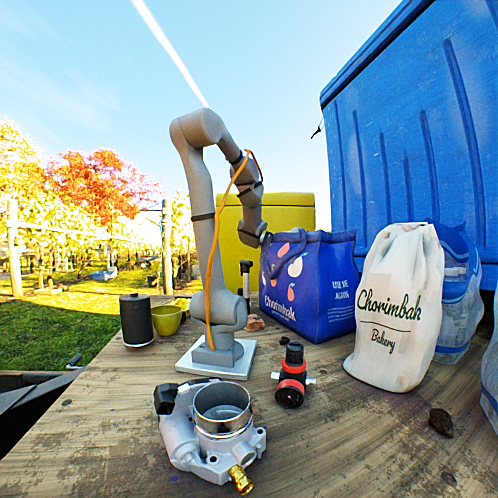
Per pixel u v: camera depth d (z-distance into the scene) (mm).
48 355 937
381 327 286
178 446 140
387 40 500
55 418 159
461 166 381
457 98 352
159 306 522
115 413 195
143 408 216
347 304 503
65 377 315
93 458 128
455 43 314
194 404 171
